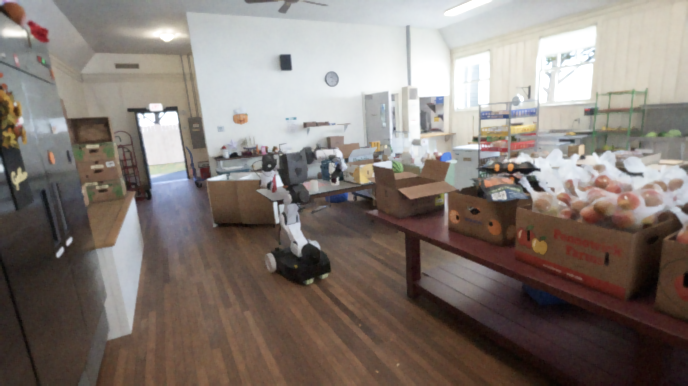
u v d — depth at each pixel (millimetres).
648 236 1330
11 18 1757
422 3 6884
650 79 5793
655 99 5766
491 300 2518
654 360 1440
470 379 2008
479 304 2478
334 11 6987
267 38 7142
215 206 5314
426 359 2194
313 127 7559
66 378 1504
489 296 2573
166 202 7497
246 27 6920
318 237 4592
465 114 9341
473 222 2074
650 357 1451
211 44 6674
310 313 2807
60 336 1520
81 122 4176
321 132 8038
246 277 3550
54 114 2033
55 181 1829
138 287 3502
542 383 1945
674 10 5395
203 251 4381
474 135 9187
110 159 4088
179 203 7303
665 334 1162
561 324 2193
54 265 1600
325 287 3220
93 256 2323
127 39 8006
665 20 5504
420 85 9155
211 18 6604
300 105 7698
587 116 6709
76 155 3929
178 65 10066
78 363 1681
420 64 9048
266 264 3672
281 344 2444
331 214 5644
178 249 4520
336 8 6805
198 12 6469
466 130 9399
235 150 7041
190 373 2222
